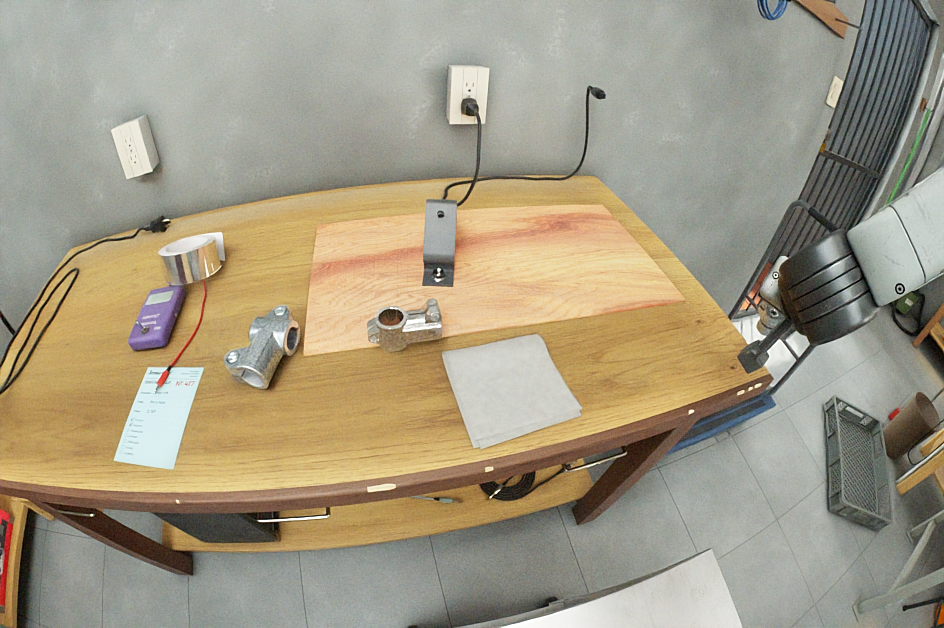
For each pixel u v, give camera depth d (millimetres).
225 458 344
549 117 774
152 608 658
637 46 675
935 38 560
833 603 723
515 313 530
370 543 877
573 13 605
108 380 381
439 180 817
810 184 1792
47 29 258
